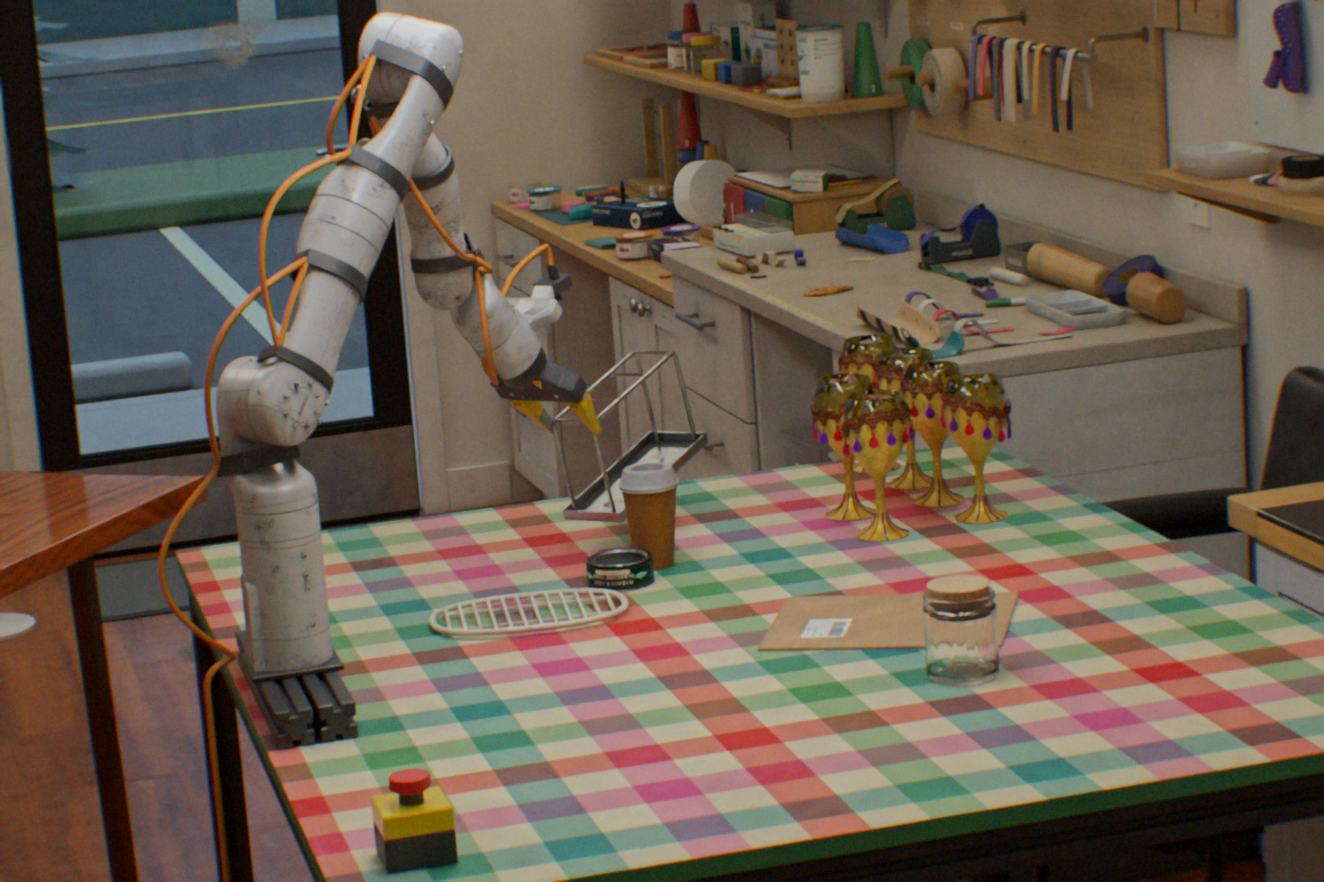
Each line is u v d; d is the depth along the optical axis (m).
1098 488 4.972
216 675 4.140
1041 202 5.804
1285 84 4.683
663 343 6.571
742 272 5.902
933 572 3.716
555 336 7.641
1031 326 5.127
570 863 2.811
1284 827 3.799
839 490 4.178
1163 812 2.922
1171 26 5.103
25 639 7.245
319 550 3.354
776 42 6.916
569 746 3.156
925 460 4.315
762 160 7.507
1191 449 5.006
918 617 3.513
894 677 3.302
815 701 3.240
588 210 7.558
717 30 7.364
